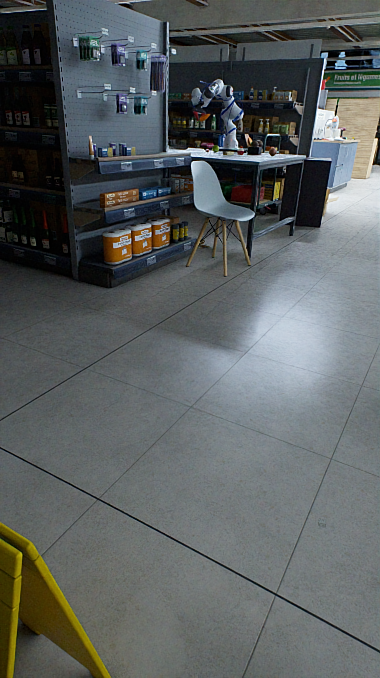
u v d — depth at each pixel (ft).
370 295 10.589
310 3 30.478
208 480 4.881
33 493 4.630
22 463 5.022
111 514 4.416
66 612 2.248
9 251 11.664
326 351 7.832
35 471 4.916
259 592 3.746
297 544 4.185
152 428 5.672
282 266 12.554
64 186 9.859
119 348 7.642
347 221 19.057
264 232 13.562
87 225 10.686
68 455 5.164
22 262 11.756
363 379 6.997
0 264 11.715
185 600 3.659
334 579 3.883
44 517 4.359
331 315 9.363
